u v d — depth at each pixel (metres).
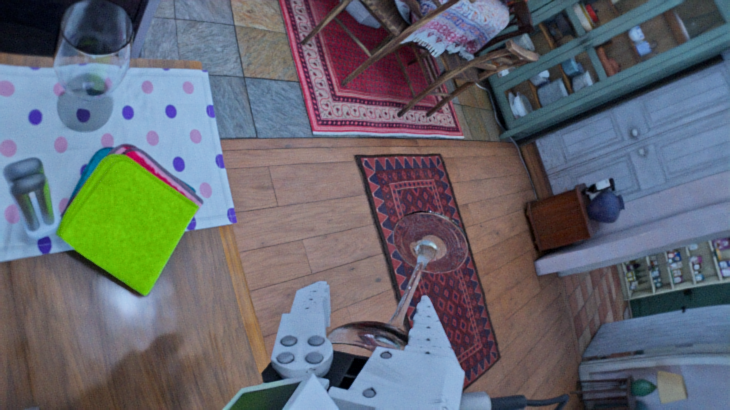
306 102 1.828
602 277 4.390
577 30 2.530
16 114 0.301
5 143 0.290
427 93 2.103
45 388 0.264
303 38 1.943
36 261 0.289
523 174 3.340
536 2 2.734
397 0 1.698
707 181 2.266
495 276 2.525
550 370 2.767
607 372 2.970
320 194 1.734
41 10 0.596
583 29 2.493
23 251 0.281
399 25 1.750
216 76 1.534
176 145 0.425
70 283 0.307
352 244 1.775
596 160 2.936
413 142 2.320
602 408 2.729
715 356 2.306
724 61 2.097
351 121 2.000
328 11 2.154
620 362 2.879
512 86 3.036
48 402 0.262
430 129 2.481
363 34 2.313
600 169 2.926
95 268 0.329
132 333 0.337
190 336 0.377
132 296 0.348
